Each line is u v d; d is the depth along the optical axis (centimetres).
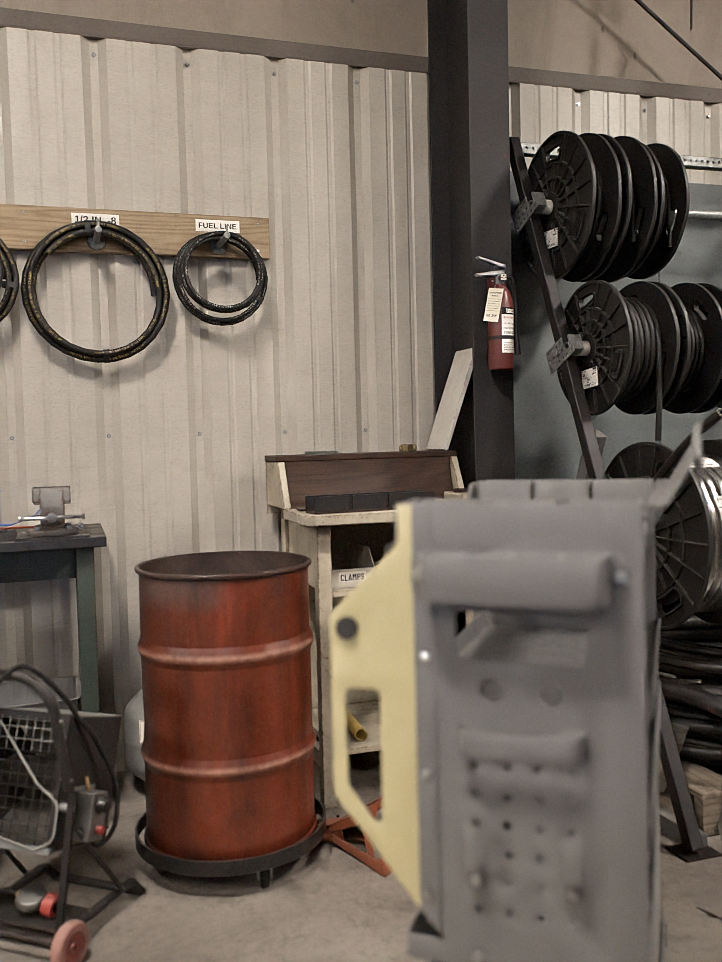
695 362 290.1
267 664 227.3
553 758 124.2
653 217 297.0
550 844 128.4
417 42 349.3
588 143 306.6
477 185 308.1
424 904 134.6
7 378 298.5
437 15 337.2
